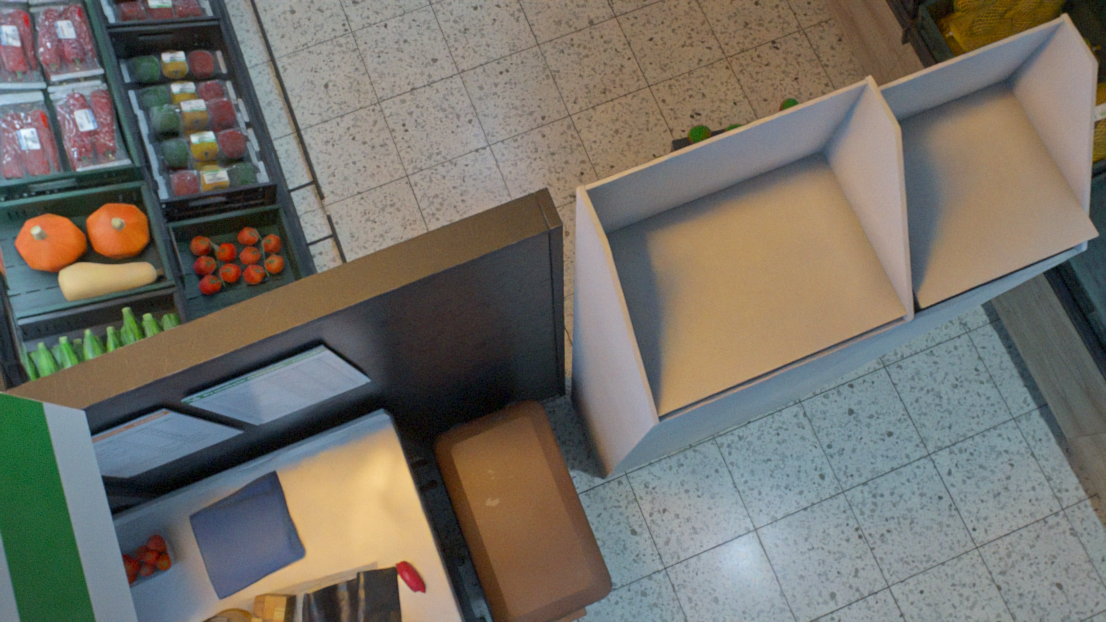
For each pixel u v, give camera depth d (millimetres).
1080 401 2352
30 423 744
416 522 1637
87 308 1933
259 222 2517
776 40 2925
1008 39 1029
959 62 1028
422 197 2777
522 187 2785
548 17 2951
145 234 2086
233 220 2443
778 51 2913
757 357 1074
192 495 1643
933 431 2573
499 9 2960
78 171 2046
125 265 2049
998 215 1122
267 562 1594
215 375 1140
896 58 2580
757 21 2944
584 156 2813
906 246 1035
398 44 2925
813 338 1080
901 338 1494
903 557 2478
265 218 2578
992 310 2671
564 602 1833
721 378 1067
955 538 2491
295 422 1575
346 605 1595
